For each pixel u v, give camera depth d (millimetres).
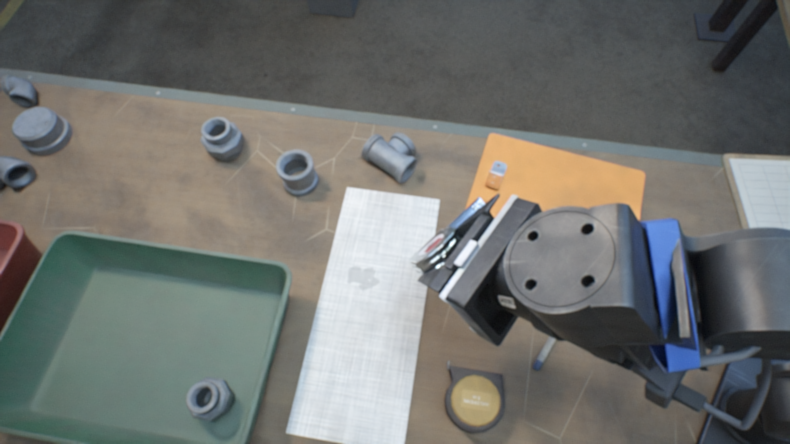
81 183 717
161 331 610
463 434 556
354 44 1972
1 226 609
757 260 237
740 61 1909
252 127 761
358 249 660
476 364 592
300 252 662
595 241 228
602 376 584
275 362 595
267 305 624
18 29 2032
